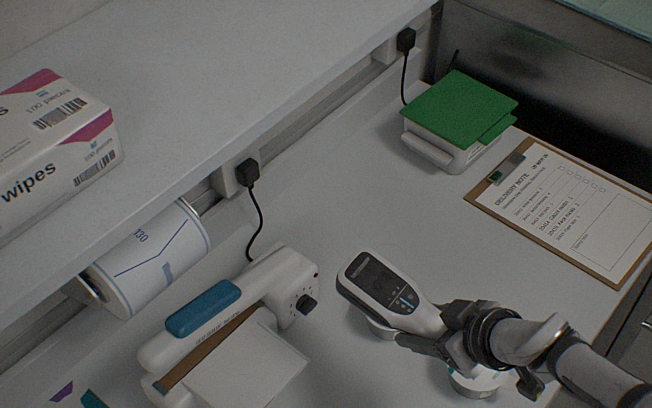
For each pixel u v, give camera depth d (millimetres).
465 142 1310
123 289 922
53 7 811
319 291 1215
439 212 1328
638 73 1288
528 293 1209
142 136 710
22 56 796
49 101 632
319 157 1406
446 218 1318
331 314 1185
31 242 624
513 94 1508
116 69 780
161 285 969
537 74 1436
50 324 1079
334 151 1435
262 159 1306
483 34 1465
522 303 1196
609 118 1387
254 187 1275
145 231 953
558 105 1448
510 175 1381
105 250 640
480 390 1043
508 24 1409
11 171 582
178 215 975
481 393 1056
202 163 687
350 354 1136
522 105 1510
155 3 862
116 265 922
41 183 610
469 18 1463
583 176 1378
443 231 1298
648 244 1269
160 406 1045
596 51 1327
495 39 1452
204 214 1224
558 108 1453
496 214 1318
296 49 800
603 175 1380
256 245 1281
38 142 601
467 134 1324
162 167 682
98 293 950
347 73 1388
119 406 1082
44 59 792
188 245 979
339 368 1120
